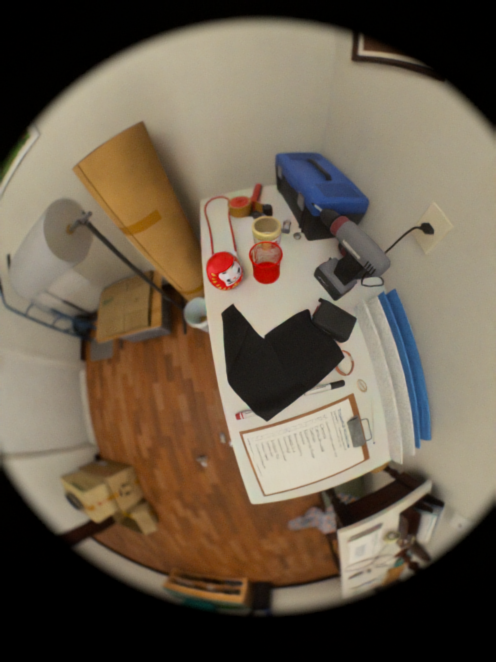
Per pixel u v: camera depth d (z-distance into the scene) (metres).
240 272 0.475
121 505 0.517
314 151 0.575
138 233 0.508
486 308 0.165
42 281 0.356
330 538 0.527
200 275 0.931
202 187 0.676
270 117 0.402
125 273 1.047
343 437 0.375
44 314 0.778
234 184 0.707
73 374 1.076
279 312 0.499
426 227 0.264
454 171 0.128
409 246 0.372
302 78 0.220
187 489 0.865
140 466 0.912
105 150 0.196
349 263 0.373
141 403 1.098
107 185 0.289
